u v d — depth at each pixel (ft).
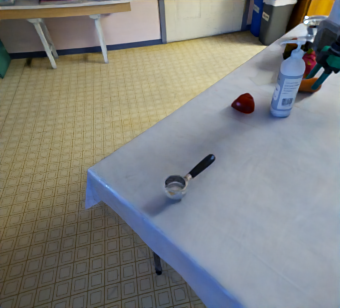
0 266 5.001
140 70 9.755
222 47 10.634
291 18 10.169
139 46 11.074
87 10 8.963
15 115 8.128
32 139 7.339
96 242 5.142
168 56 10.400
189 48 10.766
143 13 10.345
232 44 10.747
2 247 5.240
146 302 4.405
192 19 10.789
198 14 10.731
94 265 4.853
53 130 7.567
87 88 9.049
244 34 11.282
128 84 9.122
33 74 9.802
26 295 4.635
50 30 10.202
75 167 6.529
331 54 3.543
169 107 8.074
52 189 6.099
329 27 4.269
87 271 4.794
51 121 7.860
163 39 11.043
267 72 4.394
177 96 8.466
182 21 10.761
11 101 8.648
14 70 10.024
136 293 4.500
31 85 9.287
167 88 8.825
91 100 8.540
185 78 9.203
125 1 8.921
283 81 3.256
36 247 5.176
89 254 4.995
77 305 4.459
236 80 4.306
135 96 8.590
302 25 5.492
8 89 9.142
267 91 4.034
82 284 4.659
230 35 11.323
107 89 8.957
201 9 10.626
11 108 8.384
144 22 10.547
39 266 4.930
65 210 5.686
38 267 4.919
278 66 4.509
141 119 7.730
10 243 5.279
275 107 3.512
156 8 10.321
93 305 4.437
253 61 4.688
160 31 10.865
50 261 4.971
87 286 4.631
